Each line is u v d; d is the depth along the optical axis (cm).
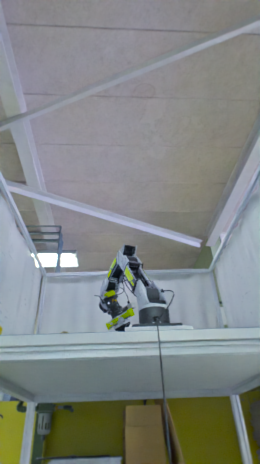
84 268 539.1
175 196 389.2
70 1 214.9
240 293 155.8
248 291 145.2
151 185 371.0
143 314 92.0
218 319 182.5
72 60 247.7
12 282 146.4
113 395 157.1
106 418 199.5
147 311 91.6
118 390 152.4
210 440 195.8
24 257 161.9
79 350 80.8
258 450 187.7
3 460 209.8
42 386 134.5
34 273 183.9
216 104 284.6
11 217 144.2
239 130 309.4
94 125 298.7
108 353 79.7
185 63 252.8
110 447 191.0
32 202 389.3
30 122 293.5
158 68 255.4
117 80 242.0
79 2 215.6
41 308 184.1
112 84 244.5
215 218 429.0
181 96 276.8
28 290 167.9
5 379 117.8
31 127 298.2
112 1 215.7
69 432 194.2
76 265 460.1
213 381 139.2
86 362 98.4
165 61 231.2
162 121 297.6
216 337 81.2
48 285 195.9
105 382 131.4
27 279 168.4
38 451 180.2
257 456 192.3
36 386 134.0
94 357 79.3
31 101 275.8
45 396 156.0
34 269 180.7
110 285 141.2
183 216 424.3
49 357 79.1
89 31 230.8
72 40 235.5
